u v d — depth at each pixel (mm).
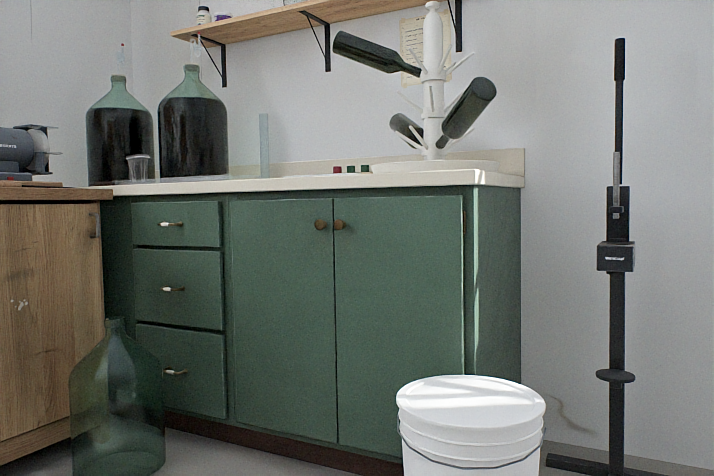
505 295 1707
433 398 1198
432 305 1436
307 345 1629
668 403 1718
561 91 1818
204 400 1838
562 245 1842
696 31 1632
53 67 2397
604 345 1797
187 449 1878
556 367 1872
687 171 1661
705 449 1678
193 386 1859
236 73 2454
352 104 2187
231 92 2474
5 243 1621
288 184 1613
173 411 1940
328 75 2232
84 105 2530
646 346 1739
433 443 1076
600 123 1767
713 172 1630
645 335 1739
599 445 1820
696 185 1652
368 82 2149
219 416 1810
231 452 1849
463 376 1332
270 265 1678
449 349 1420
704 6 1619
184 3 2578
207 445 1906
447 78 1997
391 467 1627
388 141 2122
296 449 1788
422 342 1455
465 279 1412
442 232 1413
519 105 1883
